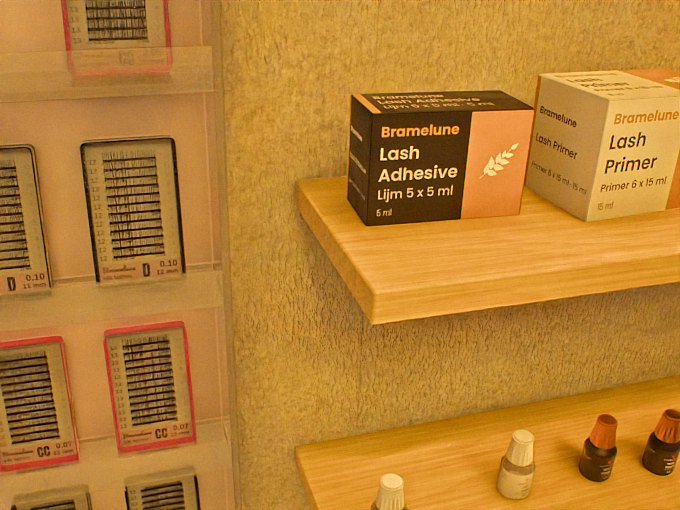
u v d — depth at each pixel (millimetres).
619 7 555
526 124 457
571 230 467
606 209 482
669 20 573
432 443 660
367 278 398
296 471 669
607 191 475
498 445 660
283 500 681
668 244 452
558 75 501
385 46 513
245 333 585
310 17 488
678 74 525
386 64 520
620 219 487
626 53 575
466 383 683
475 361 674
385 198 455
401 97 467
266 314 583
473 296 406
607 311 697
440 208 469
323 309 597
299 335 602
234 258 552
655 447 618
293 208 548
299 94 510
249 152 518
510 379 699
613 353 727
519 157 467
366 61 514
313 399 637
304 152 531
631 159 471
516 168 470
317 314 598
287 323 593
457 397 688
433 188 461
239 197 531
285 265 568
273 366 608
